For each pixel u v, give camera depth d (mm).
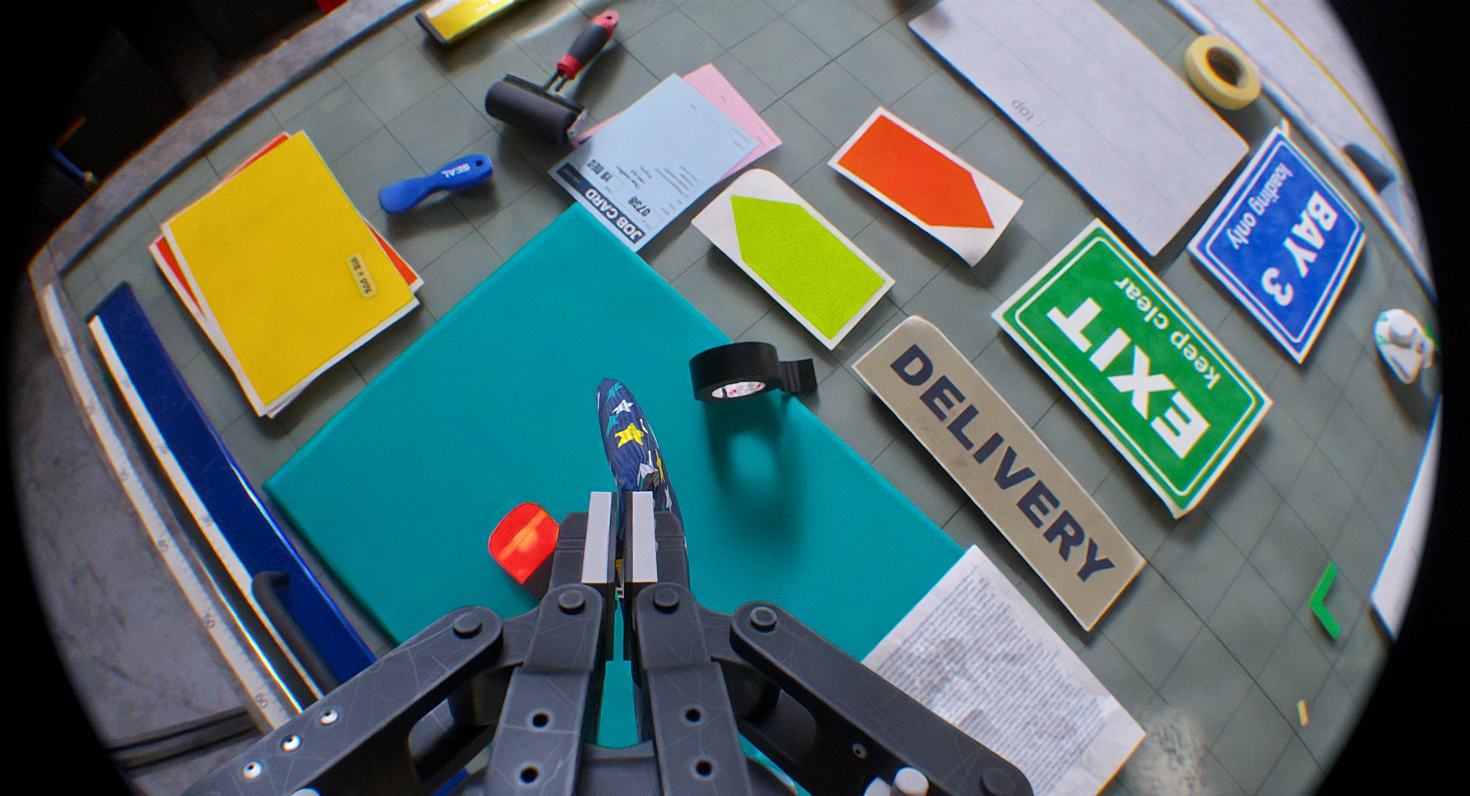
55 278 648
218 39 1668
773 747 114
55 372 1485
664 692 94
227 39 1691
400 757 92
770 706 119
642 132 741
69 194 718
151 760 640
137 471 600
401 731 91
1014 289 731
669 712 91
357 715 89
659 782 84
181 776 1257
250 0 1655
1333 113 2052
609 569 129
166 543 584
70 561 1360
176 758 696
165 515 591
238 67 1773
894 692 104
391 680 96
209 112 719
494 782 77
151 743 664
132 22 1643
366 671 97
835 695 102
